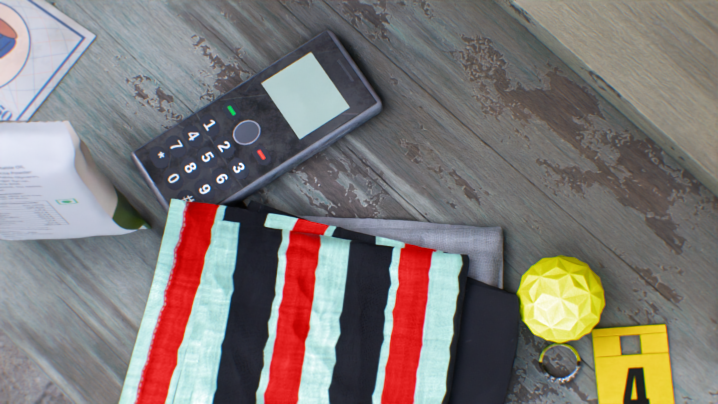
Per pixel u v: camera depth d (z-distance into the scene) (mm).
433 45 844
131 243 823
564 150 825
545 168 823
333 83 825
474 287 797
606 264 809
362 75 828
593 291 770
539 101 833
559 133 828
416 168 826
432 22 847
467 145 828
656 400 787
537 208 818
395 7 850
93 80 847
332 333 793
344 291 798
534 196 820
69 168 672
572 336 773
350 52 845
